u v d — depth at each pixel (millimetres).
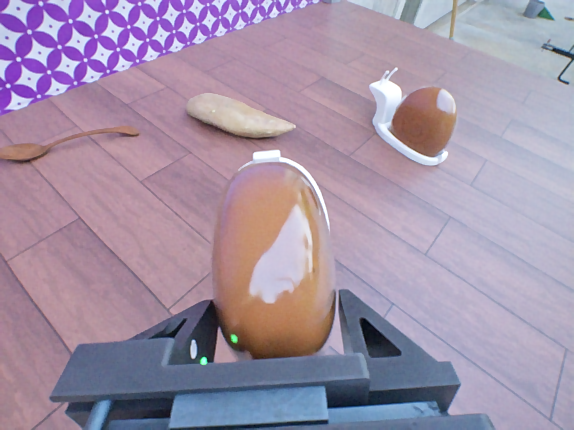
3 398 277
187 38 708
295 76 678
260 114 505
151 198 435
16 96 520
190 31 703
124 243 387
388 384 101
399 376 103
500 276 404
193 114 530
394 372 104
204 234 406
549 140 613
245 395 81
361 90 665
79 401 85
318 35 823
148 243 390
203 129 538
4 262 357
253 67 687
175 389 82
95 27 553
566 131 640
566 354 346
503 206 485
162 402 89
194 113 523
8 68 490
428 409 79
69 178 445
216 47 731
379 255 409
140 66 650
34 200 415
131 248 384
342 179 491
